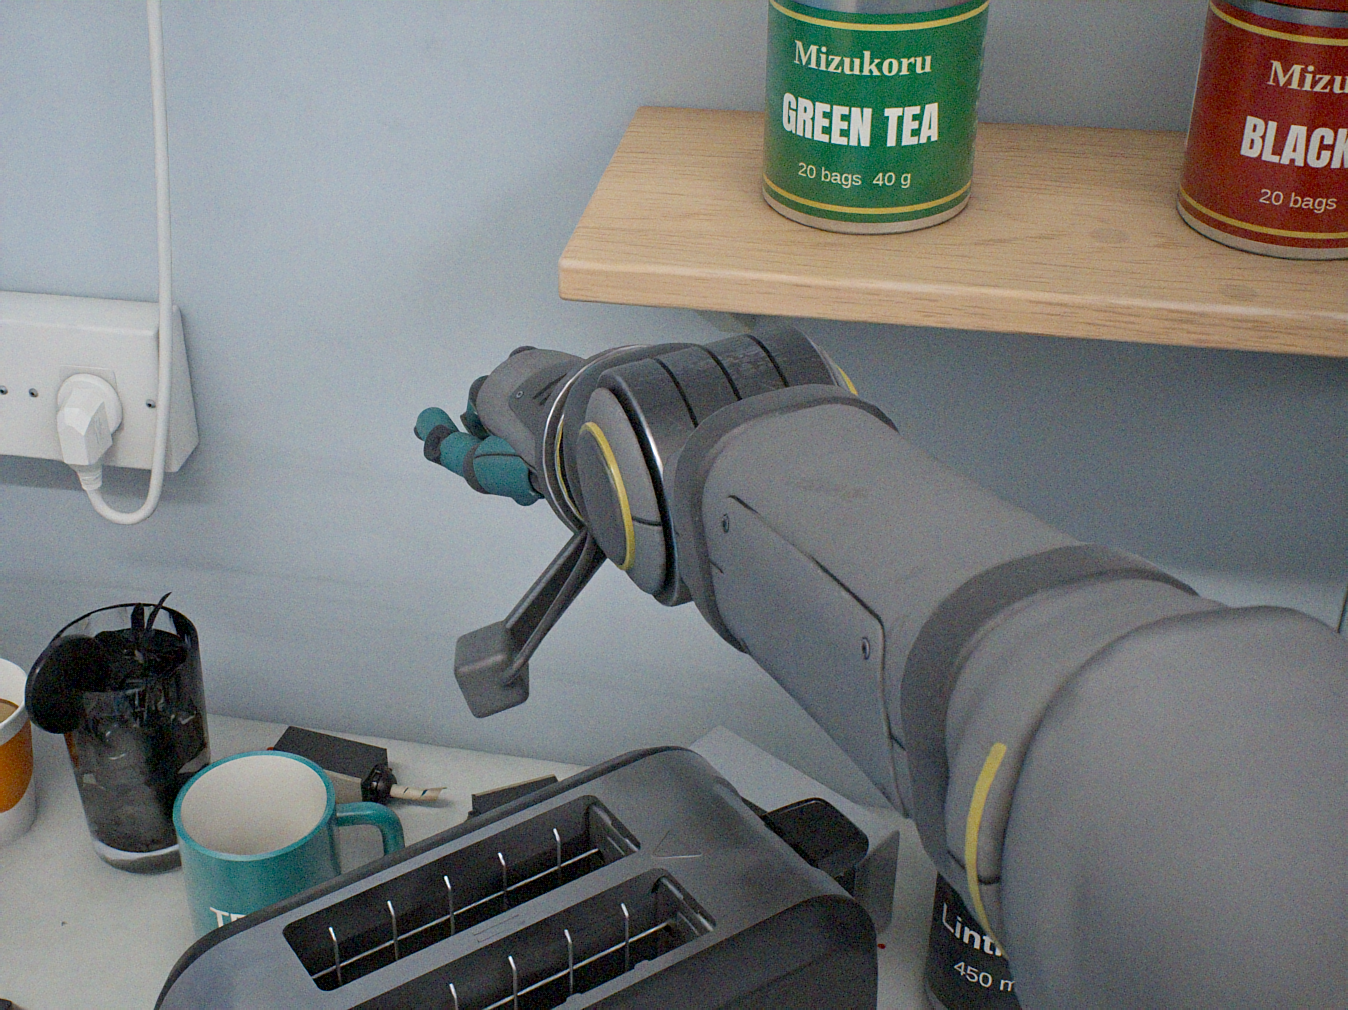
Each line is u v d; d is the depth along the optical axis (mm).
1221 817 242
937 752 304
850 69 675
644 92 841
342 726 1098
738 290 690
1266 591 890
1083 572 303
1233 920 233
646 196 751
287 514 1024
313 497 1013
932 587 322
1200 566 893
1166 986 239
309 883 891
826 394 422
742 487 401
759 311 692
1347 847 233
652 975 683
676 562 455
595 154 863
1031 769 269
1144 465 872
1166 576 304
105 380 963
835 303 682
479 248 905
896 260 689
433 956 696
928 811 315
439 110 872
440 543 1007
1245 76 652
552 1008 740
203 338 977
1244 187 668
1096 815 256
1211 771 247
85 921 968
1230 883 236
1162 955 240
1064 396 865
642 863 733
